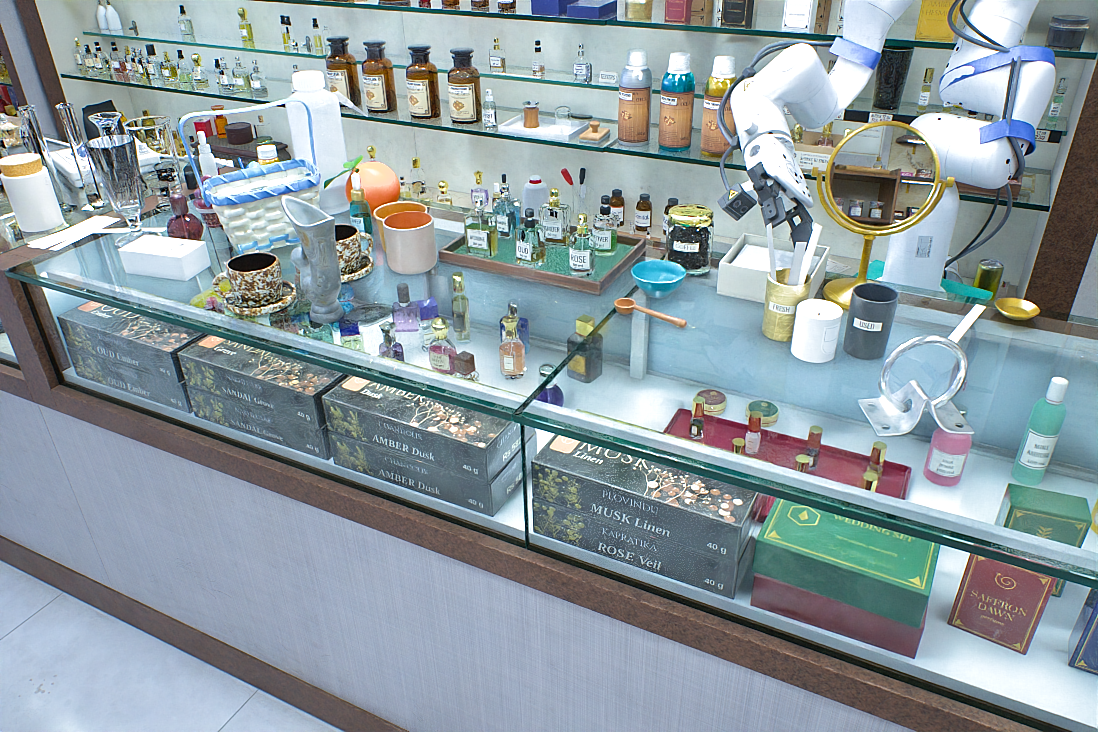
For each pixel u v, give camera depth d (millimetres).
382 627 1391
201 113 1322
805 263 1128
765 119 1265
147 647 1812
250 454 1340
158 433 1414
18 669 1769
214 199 1337
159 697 1704
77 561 1846
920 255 1398
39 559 1929
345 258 1326
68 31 2952
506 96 2480
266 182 1485
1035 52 1231
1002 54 1247
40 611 1904
